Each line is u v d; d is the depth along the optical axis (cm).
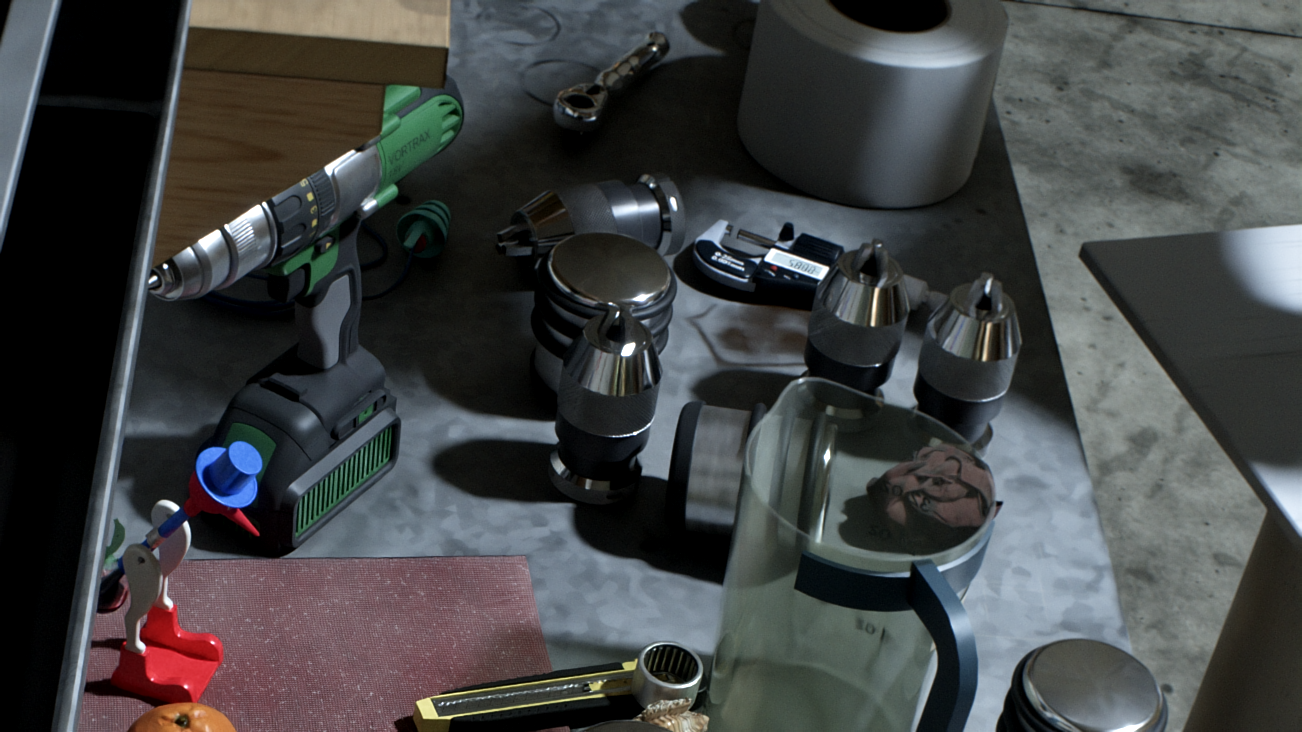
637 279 146.8
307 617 137.5
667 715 129.2
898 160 166.1
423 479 146.2
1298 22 377.8
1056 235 331.4
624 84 173.4
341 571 140.2
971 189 171.5
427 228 158.8
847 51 161.7
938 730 120.4
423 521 143.8
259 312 154.6
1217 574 288.2
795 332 158.4
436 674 135.3
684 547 144.2
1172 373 155.7
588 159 169.6
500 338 155.6
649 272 147.3
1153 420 306.5
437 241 160.4
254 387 139.3
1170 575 287.3
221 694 133.0
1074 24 369.8
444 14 96.5
